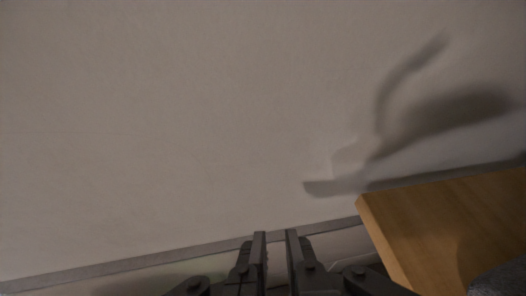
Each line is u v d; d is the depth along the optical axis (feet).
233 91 0.396
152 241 0.753
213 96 0.395
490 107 0.604
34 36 0.277
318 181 0.697
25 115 0.347
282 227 0.911
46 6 0.259
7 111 0.337
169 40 0.314
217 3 0.294
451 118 0.602
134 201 0.569
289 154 0.564
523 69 0.519
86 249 0.696
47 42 0.285
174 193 0.581
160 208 0.618
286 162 0.587
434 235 0.638
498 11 0.393
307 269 0.289
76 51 0.299
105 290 0.891
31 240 0.597
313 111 0.473
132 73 0.336
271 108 0.443
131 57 0.319
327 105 0.469
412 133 0.614
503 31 0.427
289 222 0.888
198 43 0.325
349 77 0.428
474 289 0.466
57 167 0.436
